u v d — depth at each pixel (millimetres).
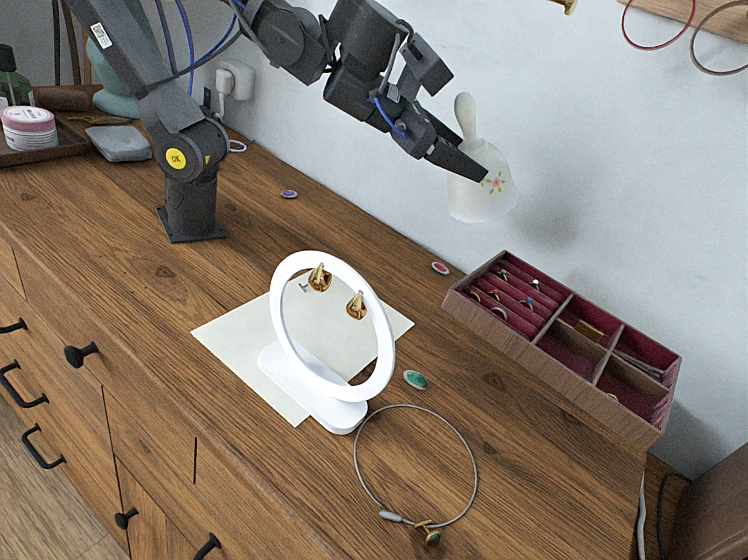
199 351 480
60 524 1038
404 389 516
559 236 662
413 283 690
